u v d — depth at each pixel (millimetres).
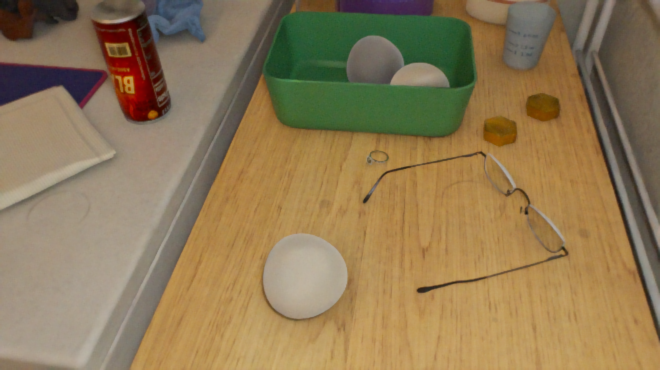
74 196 517
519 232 493
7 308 428
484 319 430
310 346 416
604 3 756
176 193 531
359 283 457
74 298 434
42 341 407
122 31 520
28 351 402
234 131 692
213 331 427
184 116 604
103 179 533
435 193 531
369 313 436
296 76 677
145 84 564
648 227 661
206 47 711
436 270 465
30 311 426
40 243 476
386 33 662
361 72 607
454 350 411
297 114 587
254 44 742
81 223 492
